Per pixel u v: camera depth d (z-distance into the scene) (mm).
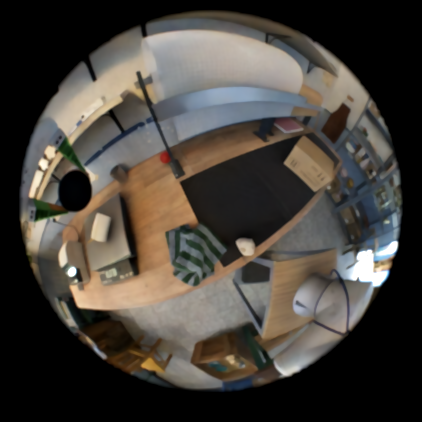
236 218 414
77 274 219
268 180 474
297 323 185
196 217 423
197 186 475
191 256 325
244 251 331
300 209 412
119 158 454
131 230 409
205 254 354
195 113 480
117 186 505
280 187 458
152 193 473
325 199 1346
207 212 429
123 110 280
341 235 1065
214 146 569
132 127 372
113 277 286
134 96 257
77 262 263
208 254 356
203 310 908
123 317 748
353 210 872
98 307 223
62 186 62
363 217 634
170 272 346
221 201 443
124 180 499
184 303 946
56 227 319
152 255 370
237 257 360
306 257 306
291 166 480
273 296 266
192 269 292
